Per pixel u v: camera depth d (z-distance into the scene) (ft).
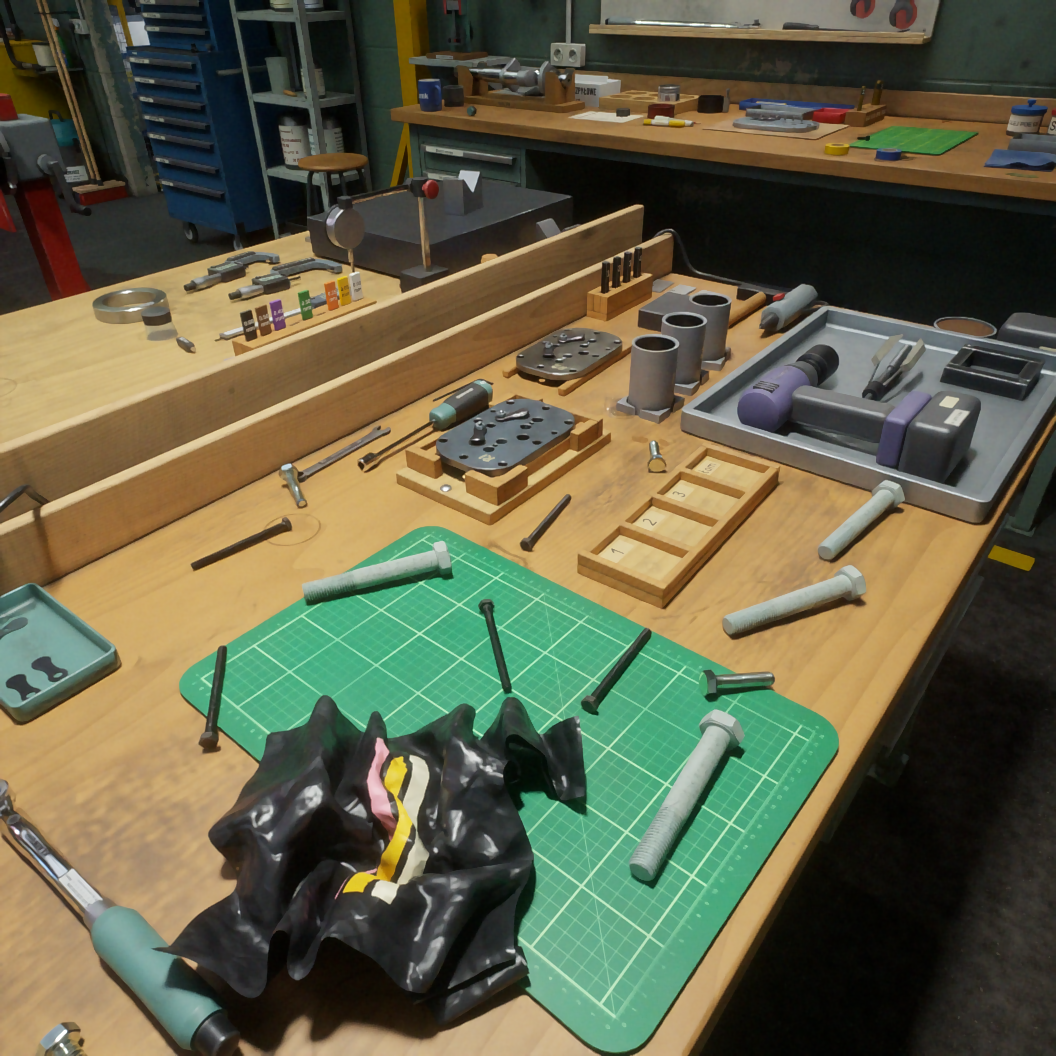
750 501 2.796
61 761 2.008
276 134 14.380
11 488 2.609
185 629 2.396
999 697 5.899
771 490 2.961
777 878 1.722
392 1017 1.510
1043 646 6.321
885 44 8.493
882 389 3.430
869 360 3.851
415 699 2.129
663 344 3.423
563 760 1.913
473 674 2.199
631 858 1.691
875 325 4.071
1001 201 6.490
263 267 4.795
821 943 4.463
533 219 4.923
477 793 1.743
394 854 1.654
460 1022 1.501
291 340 3.259
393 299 3.635
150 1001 1.467
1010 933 4.500
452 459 2.921
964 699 5.888
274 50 13.839
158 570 2.632
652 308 4.232
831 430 3.172
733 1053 4.029
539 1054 1.456
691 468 3.010
